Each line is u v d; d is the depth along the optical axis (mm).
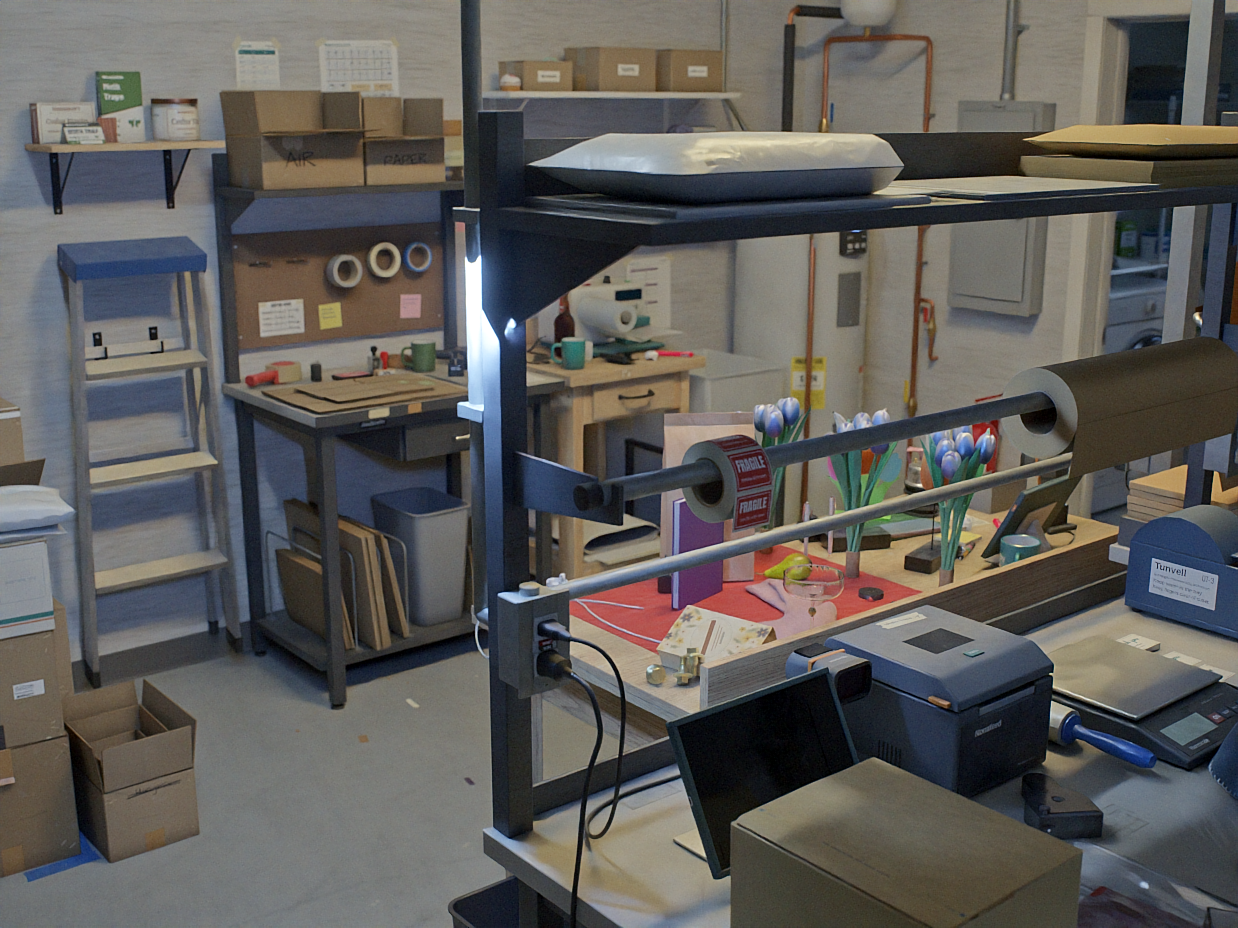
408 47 4597
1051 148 2013
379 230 4634
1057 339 5004
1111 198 1776
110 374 4018
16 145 3896
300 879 3280
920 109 5315
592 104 5103
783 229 1422
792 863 1371
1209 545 2305
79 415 4008
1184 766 1849
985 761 1776
